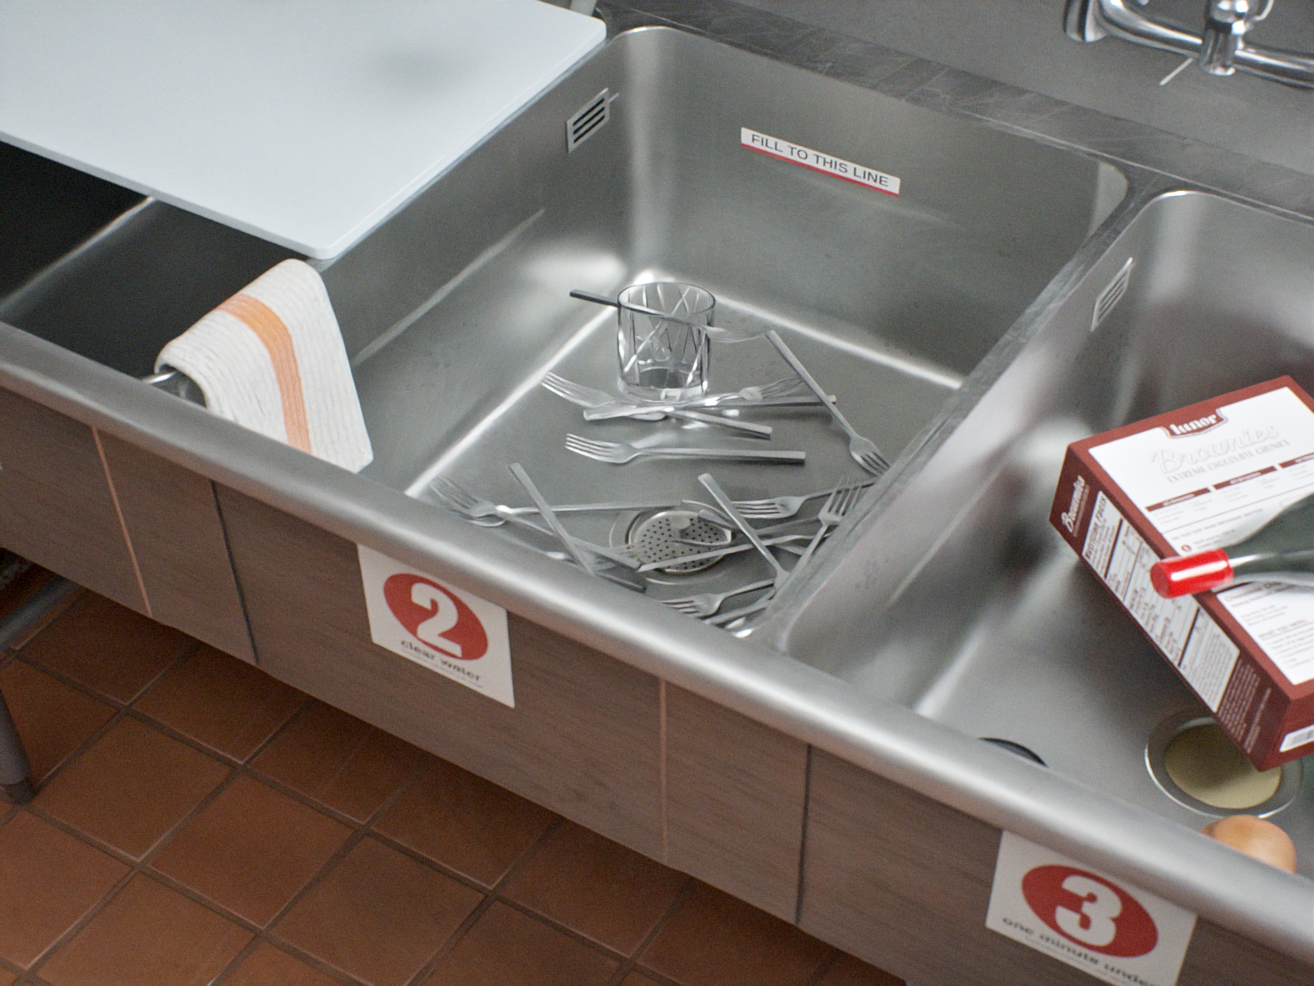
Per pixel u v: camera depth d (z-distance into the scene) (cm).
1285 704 148.6
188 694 242.9
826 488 185.8
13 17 185.1
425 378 180.9
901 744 123.9
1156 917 127.4
